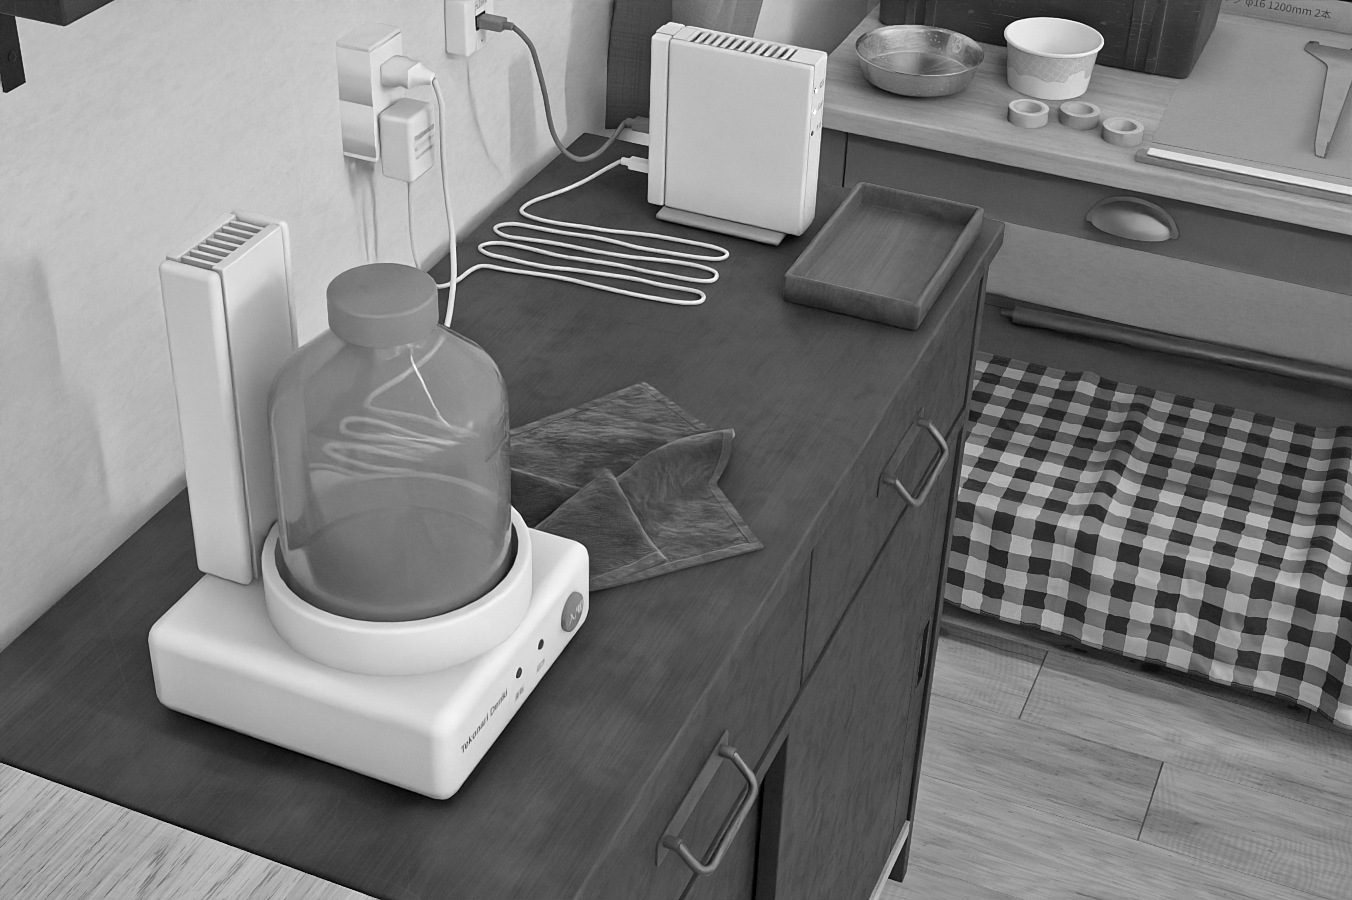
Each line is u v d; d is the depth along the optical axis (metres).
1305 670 2.420
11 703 1.229
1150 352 2.815
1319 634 2.385
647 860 1.267
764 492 1.443
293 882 1.046
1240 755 2.473
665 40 1.709
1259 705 2.553
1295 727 2.519
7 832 1.070
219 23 1.361
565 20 1.890
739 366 1.587
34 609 1.329
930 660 2.089
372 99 1.523
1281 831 2.364
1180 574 2.419
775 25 2.481
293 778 1.182
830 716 1.696
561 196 1.827
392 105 1.547
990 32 2.408
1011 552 2.497
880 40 2.345
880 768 1.984
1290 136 2.222
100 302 1.313
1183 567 2.413
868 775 1.932
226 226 1.148
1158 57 2.340
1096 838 2.345
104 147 1.276
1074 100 2.288
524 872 1.124
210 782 1.177
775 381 1.570
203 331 1.120
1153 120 2.248
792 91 1.685
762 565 1.370
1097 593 2.477
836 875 1.905
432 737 1.129
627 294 1.676
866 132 2.251
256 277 1.137
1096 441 2.618
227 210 1.428
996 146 2.195
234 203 1.434
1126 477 2.545
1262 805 2.400
